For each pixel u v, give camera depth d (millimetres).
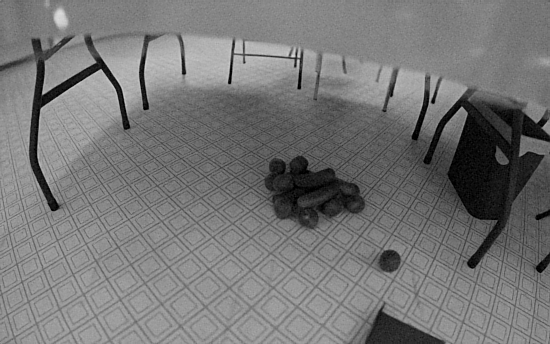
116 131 1249
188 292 669
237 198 956
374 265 769
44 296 583
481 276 726
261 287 700
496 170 804
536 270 725
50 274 638
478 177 897
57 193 892
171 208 896
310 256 788
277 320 630
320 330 613
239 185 1009
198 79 1806
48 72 1979
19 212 792
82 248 728
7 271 608
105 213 847
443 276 734
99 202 883
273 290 695
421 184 1077
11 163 999
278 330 609
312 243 825
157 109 1441
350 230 872
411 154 1251
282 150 1201
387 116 1551
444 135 1437
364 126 1428
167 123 1327
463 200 988
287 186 914
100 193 917
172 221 853
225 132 1288
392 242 838
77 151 1104
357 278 733
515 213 957
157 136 1231
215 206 919
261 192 988
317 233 857
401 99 1787
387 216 928
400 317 637
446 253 803
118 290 644
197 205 916
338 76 2025
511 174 627
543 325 561
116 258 721
